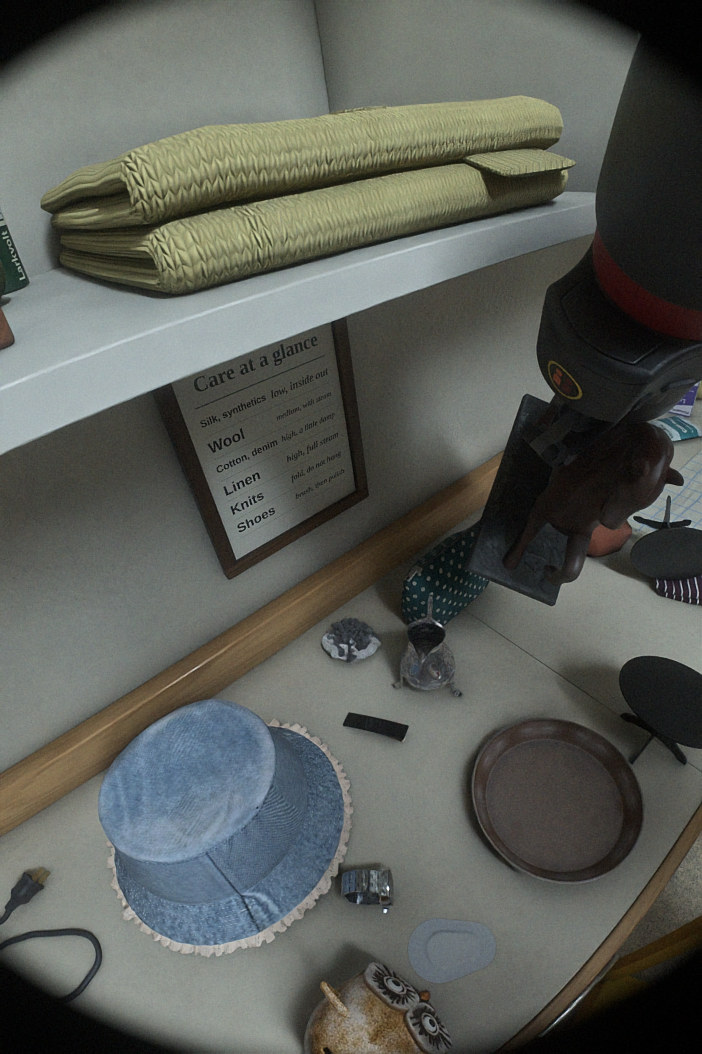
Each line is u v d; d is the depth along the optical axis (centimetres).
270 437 57.1
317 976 40.1
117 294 21.6
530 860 45.2
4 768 53.0
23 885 46.1
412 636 60.0
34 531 45.2
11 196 33.1
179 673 61.7
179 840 39.0
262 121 41.9
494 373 80.6
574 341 20.0
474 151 22.7
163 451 50.3
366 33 37.2
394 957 40.7
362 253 20.5
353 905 44.8
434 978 38.8
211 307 16.4
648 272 16.0
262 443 56.7
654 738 53.2
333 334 56.3
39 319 20.3
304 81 42.4
